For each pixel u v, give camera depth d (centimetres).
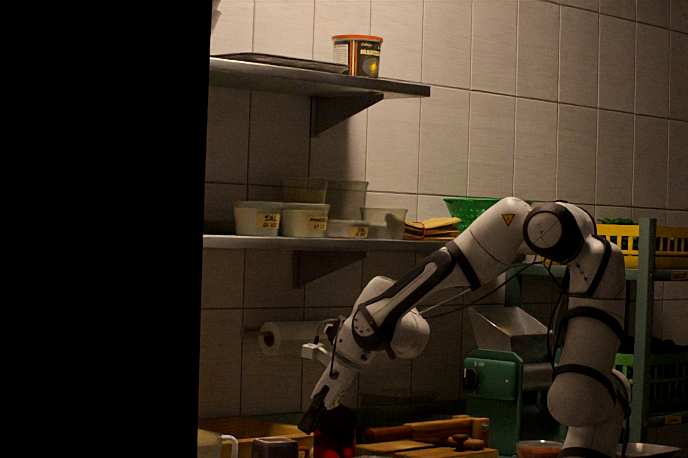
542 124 446.3
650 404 411.6
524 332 391.5
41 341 197.3
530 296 444.1
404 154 405.4
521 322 392.8
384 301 298.1
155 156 191.9
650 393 419.9
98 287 187.4
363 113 394.4
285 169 376.0
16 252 202.5
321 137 384.2
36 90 199.7
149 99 191.0
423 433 335.5
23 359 200.5
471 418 347.8
